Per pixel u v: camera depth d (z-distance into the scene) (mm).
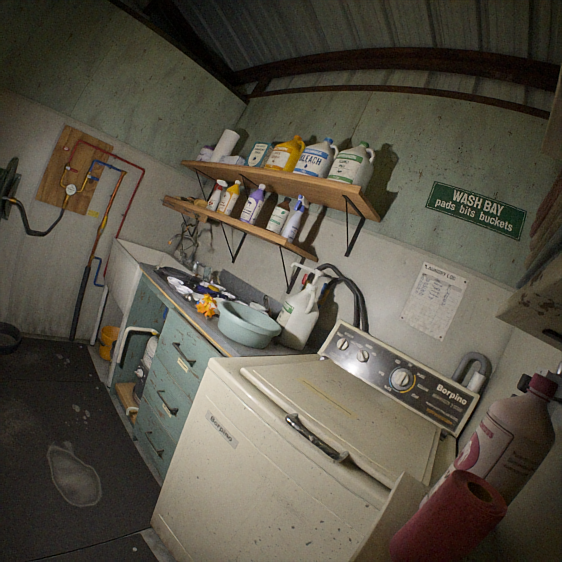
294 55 1857
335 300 1314
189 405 948
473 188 1006
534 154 832
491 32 834
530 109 833
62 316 1636
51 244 1415
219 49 2153
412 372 963
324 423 558
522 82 873
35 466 710
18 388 998
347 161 1066
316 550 423
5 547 346
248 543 517
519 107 868
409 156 1205
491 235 942
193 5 1684
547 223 198
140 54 1271
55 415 1032
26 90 884
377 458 484
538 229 235
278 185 1426
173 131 1744
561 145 233
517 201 880
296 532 459
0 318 1249
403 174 1214
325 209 1442
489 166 965
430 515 164
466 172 1030
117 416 1315
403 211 1192
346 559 383
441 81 1183
